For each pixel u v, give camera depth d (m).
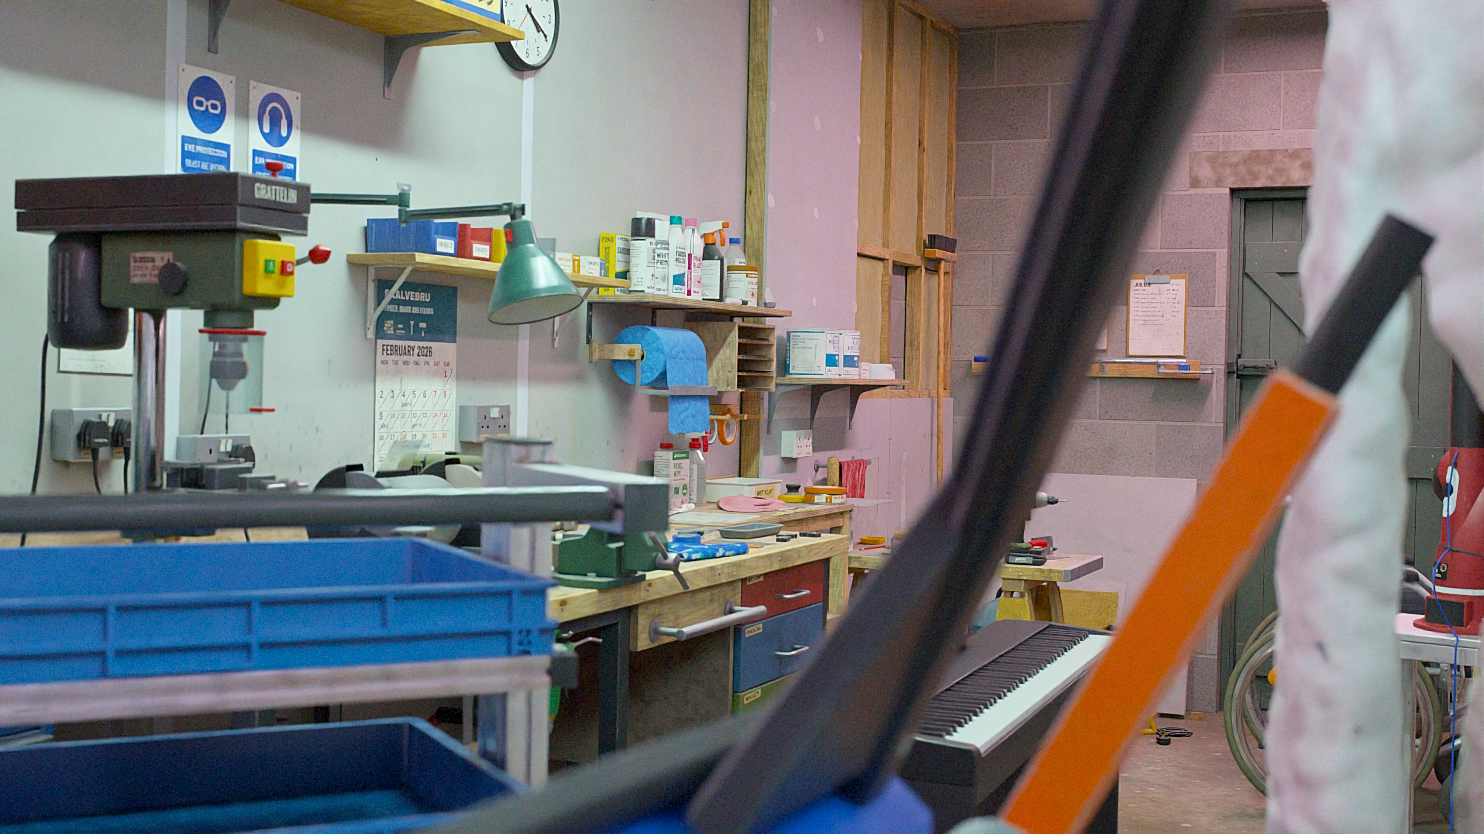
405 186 3.143
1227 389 6.780
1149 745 6.106
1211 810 5.186
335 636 1.332
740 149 5.295
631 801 0.575
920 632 0.661
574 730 3.722
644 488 1.344
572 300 2.988
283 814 1.623
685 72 4.930
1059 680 3.073
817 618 3.981
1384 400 0.999
